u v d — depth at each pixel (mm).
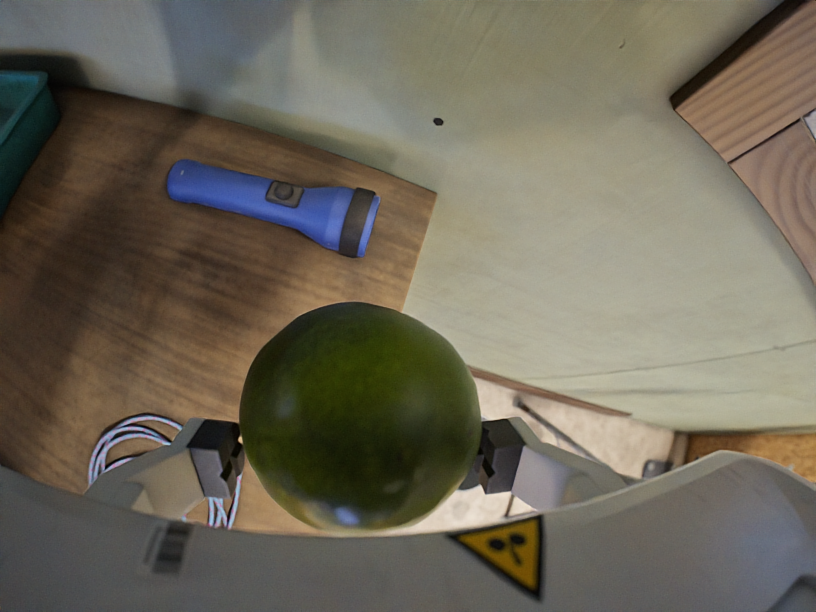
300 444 64
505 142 223
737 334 342
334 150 284
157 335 211
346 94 219
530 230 314
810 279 190
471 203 304
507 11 132
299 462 63
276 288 245
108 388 190
